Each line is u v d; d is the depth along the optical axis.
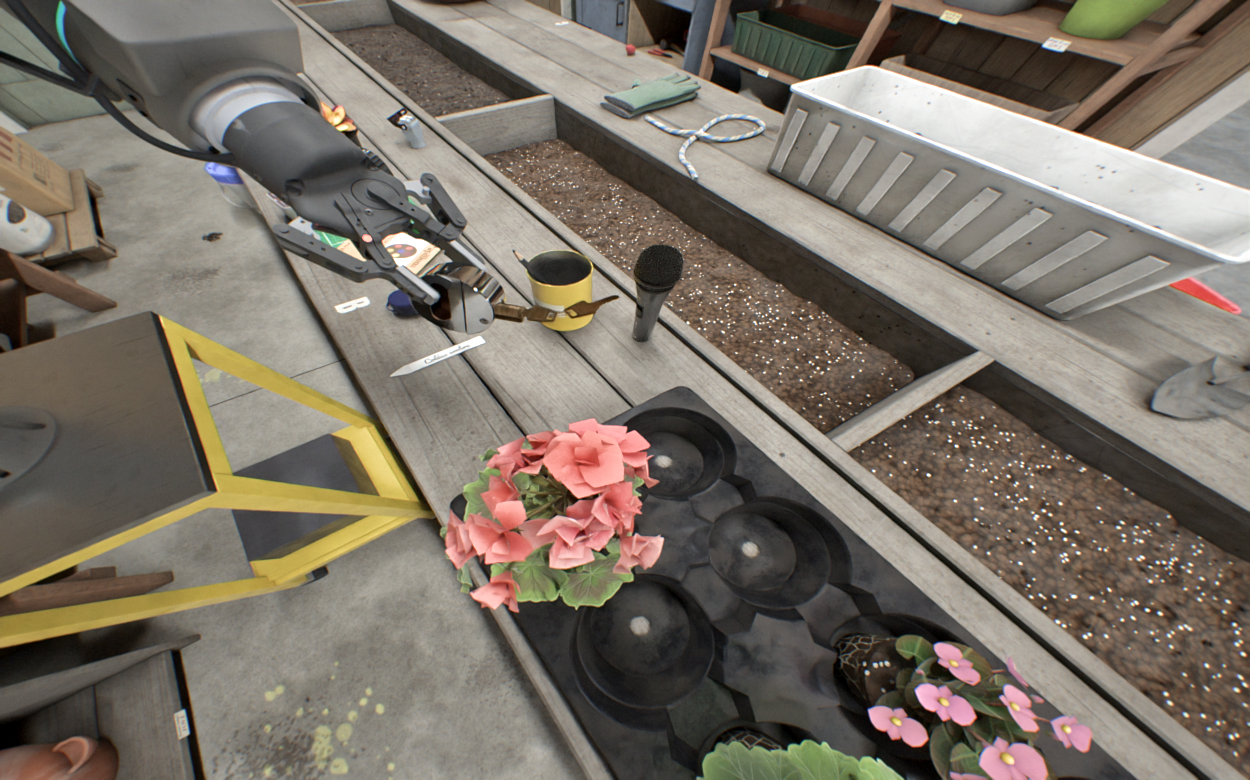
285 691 0.961
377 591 1.083
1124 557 0.426
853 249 0.627
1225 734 0.346
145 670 0.906
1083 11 1.120
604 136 0.839
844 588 0.317
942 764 0.220
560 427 0.444
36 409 0.484
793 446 0.436
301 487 0.603
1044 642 0.334
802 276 0.653
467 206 0.674
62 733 0.844
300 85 0.273
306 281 0.567
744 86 2.047
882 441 0.493
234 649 1.005
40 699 0.794
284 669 0.985
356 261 0.273
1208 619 0.396
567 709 0.308
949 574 0.367
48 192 1.724
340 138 0.266
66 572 1.096
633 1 2.134
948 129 0.631
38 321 1.595
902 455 0.487
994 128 0.592
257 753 0.899
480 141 0.903
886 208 0.623
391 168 0.736
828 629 0.306
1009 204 0.503
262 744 0.907
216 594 0.777
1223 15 1.165
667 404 0.392
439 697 0.959
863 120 0.566
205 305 1.658
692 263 0.732
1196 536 0.439
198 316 1.624
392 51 1.205
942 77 1.526
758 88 1.998
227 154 0.261
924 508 0.454
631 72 1.011
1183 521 0.444
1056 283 0.519
